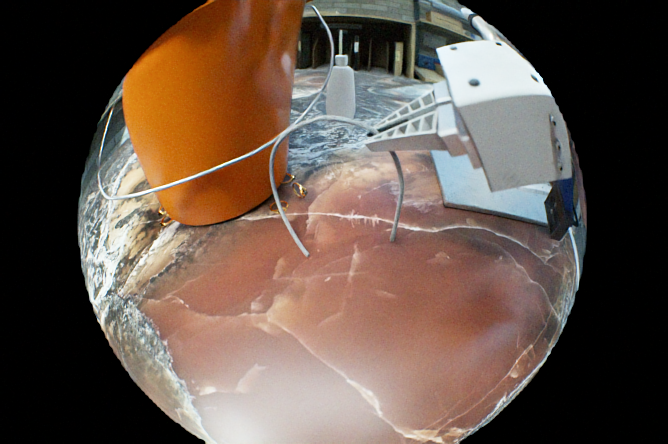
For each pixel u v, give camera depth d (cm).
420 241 23.7
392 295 19.5
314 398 13.3
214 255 22.1
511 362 12.8
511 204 27.0
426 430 10.1
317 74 82.5
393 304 18.9
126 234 23.4
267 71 16.8
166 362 13.2
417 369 14.7
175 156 16.9
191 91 13.3
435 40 134.3
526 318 15.8
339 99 41.8
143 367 11.4
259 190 25.2
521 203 27.3
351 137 39.2
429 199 28.3
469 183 29.7
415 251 22.8
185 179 18.6
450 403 11.7
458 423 9.6
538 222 25.0
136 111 12.2
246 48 13.4
